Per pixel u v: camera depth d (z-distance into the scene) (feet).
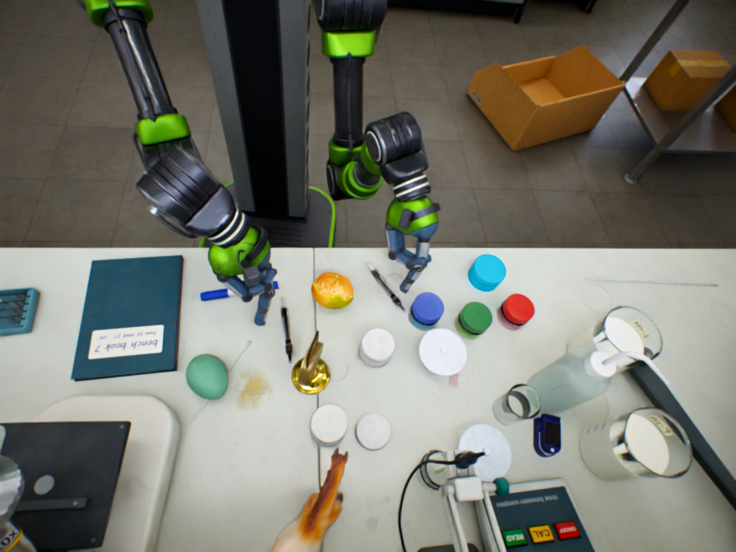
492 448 2.132
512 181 7.352
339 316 2.508
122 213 6.067
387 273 2.690
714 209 7.659
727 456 2.399
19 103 6.796
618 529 2.143
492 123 7.955
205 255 2.589
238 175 4.714
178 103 7.244
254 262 2.028
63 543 1.446
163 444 1.904
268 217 5.300
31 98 6.879
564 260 2.920
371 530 2.003
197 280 2.503
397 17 9.333
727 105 7.610
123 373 2.156
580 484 2.223
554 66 8.655
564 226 7.009
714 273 3.036
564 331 2.651
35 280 2.379
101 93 7.130
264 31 3.285
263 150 4.369
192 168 1.676
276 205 5.137
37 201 5.987
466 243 6.582
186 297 2.443
